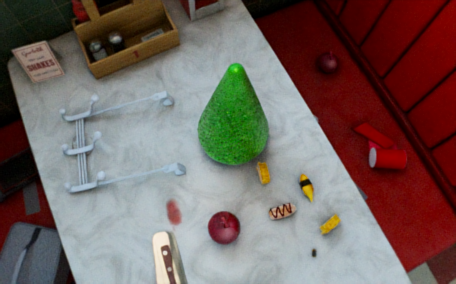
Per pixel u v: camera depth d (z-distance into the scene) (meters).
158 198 0.923
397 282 0.852
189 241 0.888
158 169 0.903
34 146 0.970
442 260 1.585
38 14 0.987
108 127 0.987
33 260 1.046
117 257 0.875
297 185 0.933
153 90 1.024
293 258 0.874
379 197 1.218
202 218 0.907
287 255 0.876
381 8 1.196
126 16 0.989
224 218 0.845
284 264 0.869
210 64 1.051
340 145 1.280
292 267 0.867
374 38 1.277
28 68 0.987
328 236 0.890
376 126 1.303
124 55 0.998
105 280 0.857
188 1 1.012
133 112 1.002
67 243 0.885
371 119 1.312
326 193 0.926
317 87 1.355
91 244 0.885
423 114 1.201
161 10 1.032
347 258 0.873
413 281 1.557
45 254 1.055
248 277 0.860
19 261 1.004
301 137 0.976
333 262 0.870
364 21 1.289
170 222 0.903
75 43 1.078
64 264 1.098
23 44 1.053
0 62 1.068
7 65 1.093
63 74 1.039
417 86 1.179
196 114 0.999
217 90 0.735
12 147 1.280
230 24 1.096
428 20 1.044
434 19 1.022
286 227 0.899
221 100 0.728
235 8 1.116
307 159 0.956
